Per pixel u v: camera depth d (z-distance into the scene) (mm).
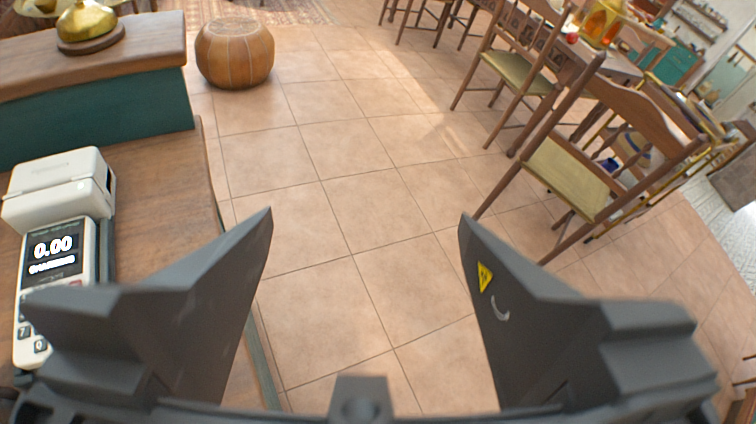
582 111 2665
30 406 53
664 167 787
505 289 92
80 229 278
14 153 306
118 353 55
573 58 1266
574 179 1177
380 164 1565
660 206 2179
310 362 1011
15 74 246
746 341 1655
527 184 1790
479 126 1983
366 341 1095
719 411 1280
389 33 2452
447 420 62
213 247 91
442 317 1213
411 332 1152
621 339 54
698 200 2533
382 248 1312
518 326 85
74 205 275
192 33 1861
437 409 1023
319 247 1244
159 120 394
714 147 918
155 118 388
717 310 1723
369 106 1803
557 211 1735
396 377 1052
